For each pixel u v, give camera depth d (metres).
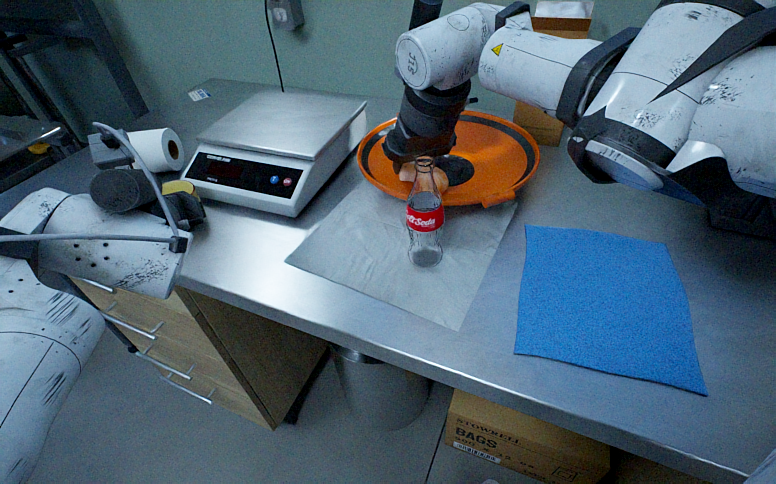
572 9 0.689
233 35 1.090
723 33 0.247
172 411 1.380
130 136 0.776
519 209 0.658
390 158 0.634
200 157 0.745
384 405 1.132
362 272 0.578
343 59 1.000
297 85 1.113
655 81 0.262
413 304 0.529
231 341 0.907
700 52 0.252
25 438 0.214
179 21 1.136
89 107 1.622
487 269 0.566
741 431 0.388
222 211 0.715
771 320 0.474
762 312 0.482
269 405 1.133
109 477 1.238
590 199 0.663
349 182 0.753
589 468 0.970
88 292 0.997
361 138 0.844
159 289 0.334
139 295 0.833
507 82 0.393
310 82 1.088
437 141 0.615
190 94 1.137
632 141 0.267
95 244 0.309
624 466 1.005
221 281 0.588
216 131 0.764
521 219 0.639
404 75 0.478
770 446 0.376
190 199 0.512
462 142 0.793
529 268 0.557
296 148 0.693
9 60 1.473
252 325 0.967
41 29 1.279
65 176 0.849
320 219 0.677
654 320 0.482
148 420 1.363
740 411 0.401
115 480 1.230
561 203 0.661
